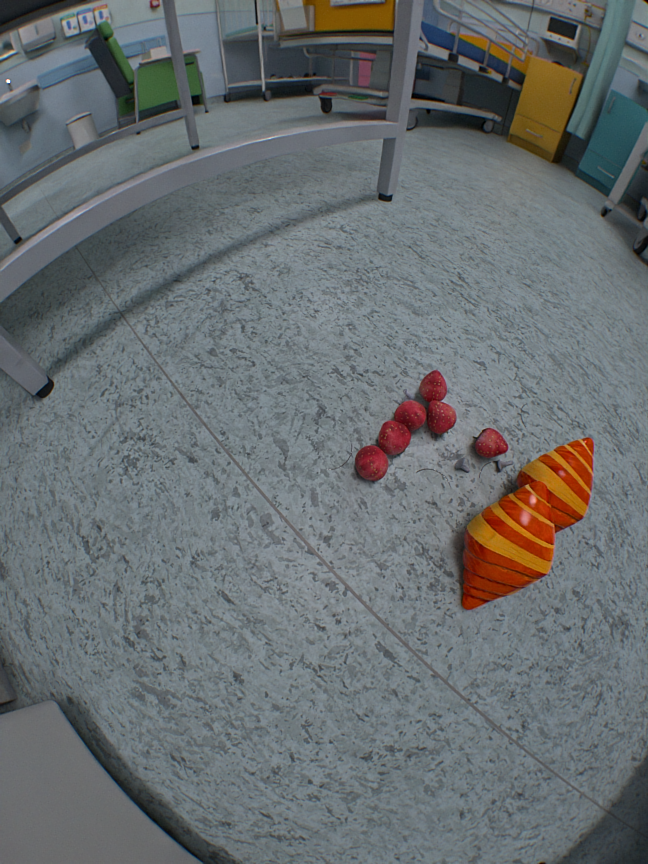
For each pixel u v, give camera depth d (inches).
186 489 13.54
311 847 6.32
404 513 13.05
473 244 22.37
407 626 11.07
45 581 11.39
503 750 8.08
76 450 14.36
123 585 11.65
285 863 5.76
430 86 65.22
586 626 10.17
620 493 12.93
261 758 8.65
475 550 10.42
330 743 9.00
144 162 37.92
